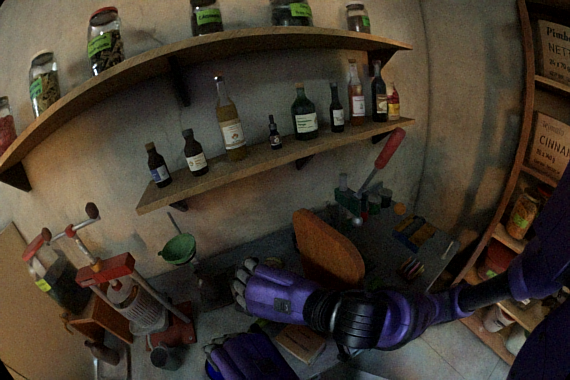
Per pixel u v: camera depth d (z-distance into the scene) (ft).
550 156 0.805
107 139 1.366
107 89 0.980
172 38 1.297
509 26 0.868
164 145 1.715
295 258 2.656
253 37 1.172
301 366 1.311
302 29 1.241
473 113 2.520
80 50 0.789
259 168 1.596
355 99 2.044
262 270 1.263
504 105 1.785
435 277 1.817
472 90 2.333
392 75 2.662
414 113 3.301
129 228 1.805
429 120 3.639
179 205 1.721
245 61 1.737
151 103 1.485
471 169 2.963
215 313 1.952
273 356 0.847
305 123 1.846
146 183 1.755
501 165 2.220
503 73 1.524
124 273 1.140
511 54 1.165
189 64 1.457
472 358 1.611
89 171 1.346
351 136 1.900
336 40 1.582
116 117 1.342
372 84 2.096
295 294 1.077
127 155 1.544
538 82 0.679
